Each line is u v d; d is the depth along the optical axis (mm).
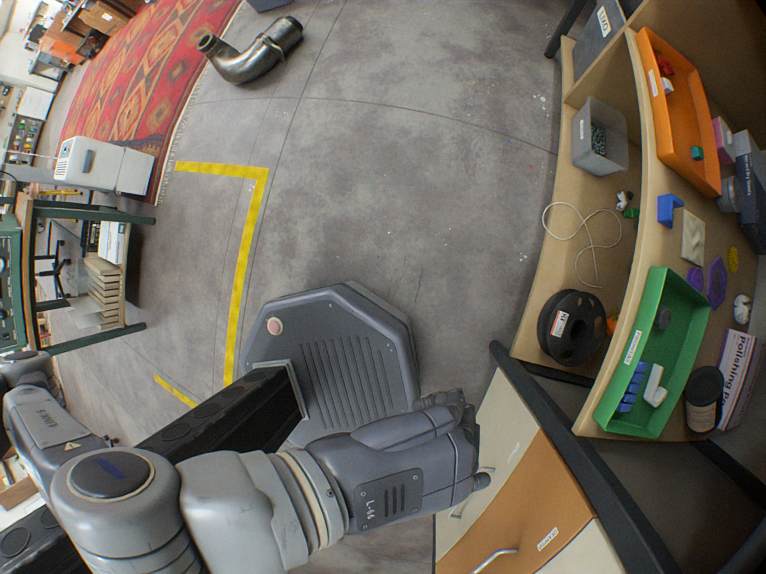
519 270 770
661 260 237
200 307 999
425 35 726
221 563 59
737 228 169
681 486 147
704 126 157
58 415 77
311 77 821
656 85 175
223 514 65
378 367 619
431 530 922
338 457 117
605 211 554
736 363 149
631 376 227
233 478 85
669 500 133
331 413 655
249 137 887
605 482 178
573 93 477
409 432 132
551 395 522
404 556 972
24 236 342
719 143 143
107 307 841
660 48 154
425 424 136
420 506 118
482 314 804
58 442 55
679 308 230
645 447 288
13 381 79
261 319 664
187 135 945
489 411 612
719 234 191
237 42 859
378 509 108
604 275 574
